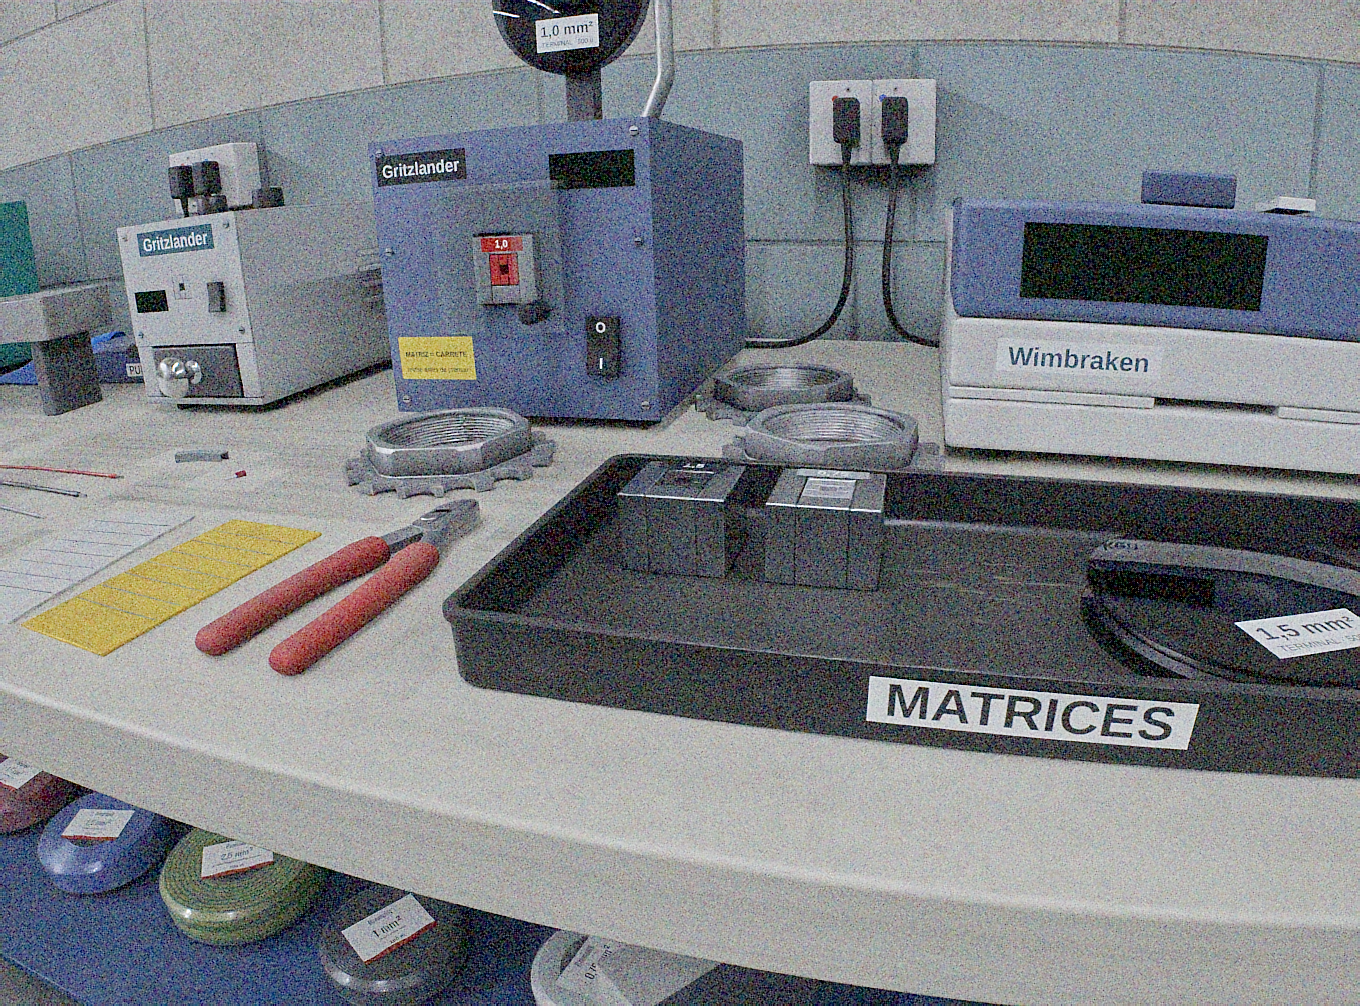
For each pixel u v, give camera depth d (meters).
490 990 0.931
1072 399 0.447
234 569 0.365
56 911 0.992
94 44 0.998
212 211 0.675
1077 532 0.366
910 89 0.744
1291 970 0.169
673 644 0.243
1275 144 0.703
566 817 0.215
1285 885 0.174
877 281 0.860
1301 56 0.666
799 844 0.203
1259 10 0.663
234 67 0.958
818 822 0.210
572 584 0.338
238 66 0.956
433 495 0.456
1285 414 0.417
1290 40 0.664
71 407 0.727
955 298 0.449
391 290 0.568
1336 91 0.667
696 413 0.605
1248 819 0.197
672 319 0.561
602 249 0.518
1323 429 0.413
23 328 0.672
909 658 0.228
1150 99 0.724
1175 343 0.421
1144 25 0.700
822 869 0.195
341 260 0.722
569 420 0.598
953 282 0.467
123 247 0.631
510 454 0.487
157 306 0.641
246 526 0.416
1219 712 0.208
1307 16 0.651
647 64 0.839
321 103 0.946
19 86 1.057
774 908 0.200
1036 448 0.463
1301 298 0.394
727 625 0.303
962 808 0.212
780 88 0.814
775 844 0.204
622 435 0.556
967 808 0.212
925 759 0.232
